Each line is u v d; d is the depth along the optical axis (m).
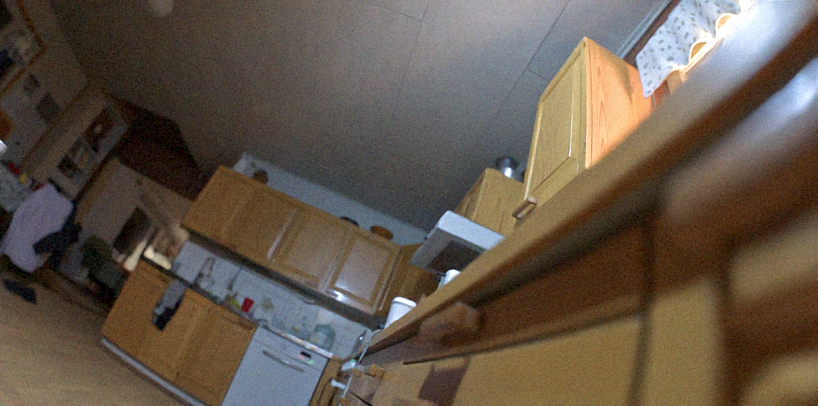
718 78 0.095
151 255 6.474
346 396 1.210
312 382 2.413
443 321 0.321
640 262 0.141
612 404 0.117
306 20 1.892
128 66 2.870
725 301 0.085
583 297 0.176
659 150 0.128
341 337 3.128
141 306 2.310
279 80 2.455
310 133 2.923
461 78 1.923
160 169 4.558
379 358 0.846
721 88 0.092
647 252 0.142
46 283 2.621
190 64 2.582
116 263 5.019
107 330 2.152
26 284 1.920
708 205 0.079
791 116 0.051
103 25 2.360
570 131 0.945
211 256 2.983
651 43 0.915
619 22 1.247
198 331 2.364
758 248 0.077
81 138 3.401
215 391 2.219
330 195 3.681
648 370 0.109
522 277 0.282
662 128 0.128
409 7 1.625
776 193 0.058
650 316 0.122
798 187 0.053
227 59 2.405
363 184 3.339
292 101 2.627
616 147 0.165
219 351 2.344
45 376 1.043
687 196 0.089
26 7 1.904
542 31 1.472
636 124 0.151
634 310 0.134
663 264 0.126
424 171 2.829
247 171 3.586
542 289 0.228
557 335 0.194
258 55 2.278
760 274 0.074
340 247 3.163
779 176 0.055
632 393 0.112
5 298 1.392
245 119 3.067
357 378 1.129
